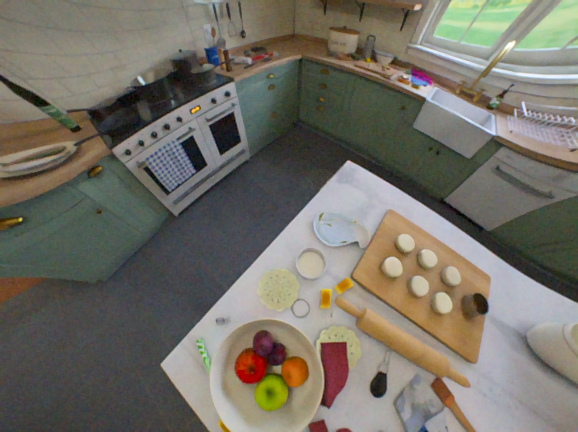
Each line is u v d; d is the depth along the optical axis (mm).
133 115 950
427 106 1215
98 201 926
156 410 889
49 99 841
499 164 1119
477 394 351
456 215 1719
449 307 420
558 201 1025
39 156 724
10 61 754
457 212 1724
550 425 338
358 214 616
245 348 393
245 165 1969
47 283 1231
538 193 1053
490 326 428
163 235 1517
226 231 1559
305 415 288
